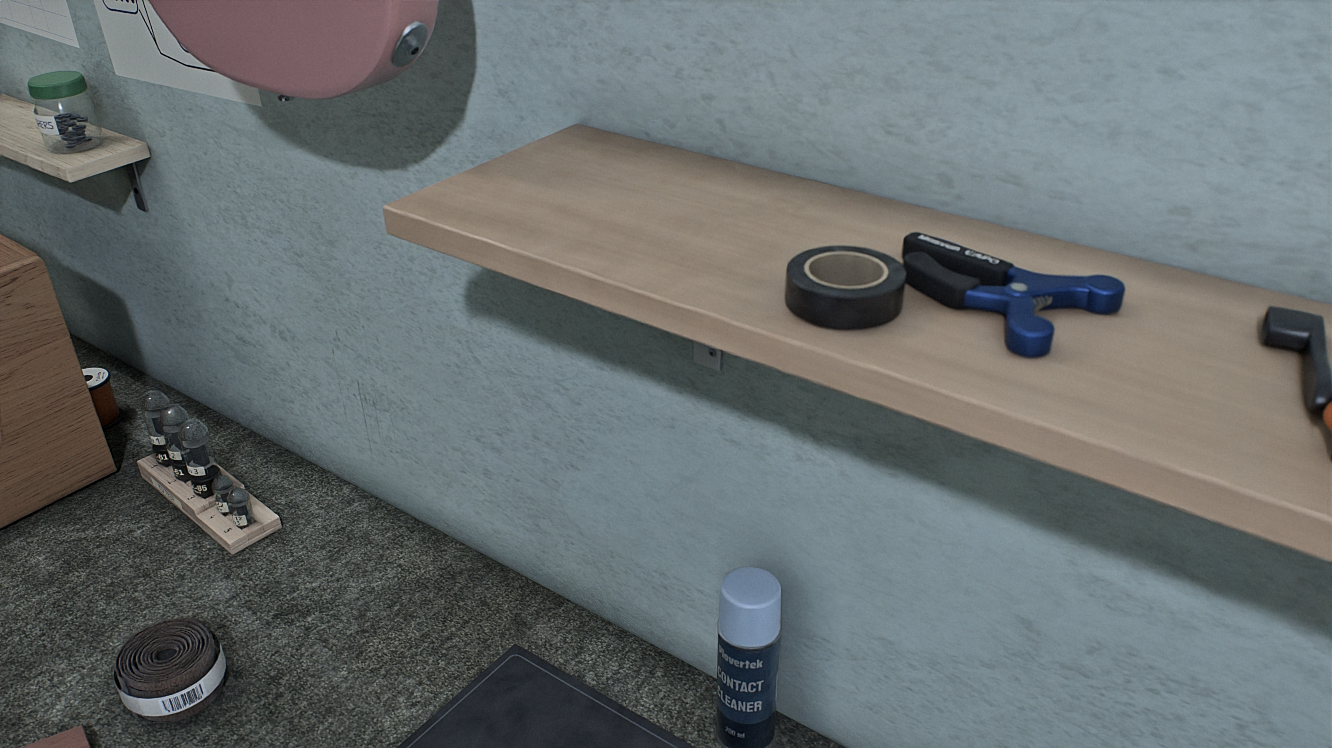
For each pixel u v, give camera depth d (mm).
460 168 911
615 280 588
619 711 967
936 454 745
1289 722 672
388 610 1084
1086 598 722
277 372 1260
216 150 1128
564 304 907
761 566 903
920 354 516
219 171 1143
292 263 1136
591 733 947
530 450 1027
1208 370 500
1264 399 479
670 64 736
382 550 1161
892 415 753
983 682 810
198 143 1144
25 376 1156
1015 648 778
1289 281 561
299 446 1308
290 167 1061
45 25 1228
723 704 908
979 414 483
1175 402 478
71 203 1393
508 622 1067
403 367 1096
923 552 790
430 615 1077
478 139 882
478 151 888
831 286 538
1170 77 553
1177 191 575
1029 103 602
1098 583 712
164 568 1143
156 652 978
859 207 666
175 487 1222
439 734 949
